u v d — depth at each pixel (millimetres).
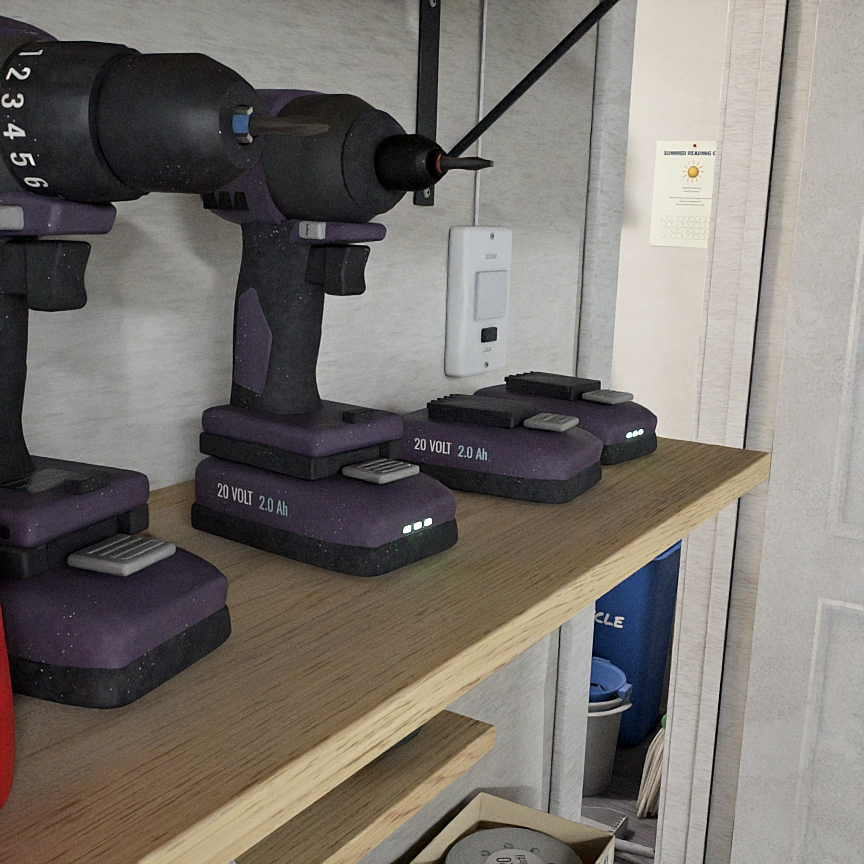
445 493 521
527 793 1171
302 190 480
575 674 1201
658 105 2871
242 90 328
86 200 350
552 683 1189
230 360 668
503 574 500
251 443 518
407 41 783
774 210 1847
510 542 549
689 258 2892
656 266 2945
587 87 1053
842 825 1914
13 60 335
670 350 2962
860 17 1685
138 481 402
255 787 311
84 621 346
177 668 376
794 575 1881
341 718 354
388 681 383
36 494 370
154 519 567
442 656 406
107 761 322
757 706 1953
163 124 317
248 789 310
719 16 2750
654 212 2921
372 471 500
